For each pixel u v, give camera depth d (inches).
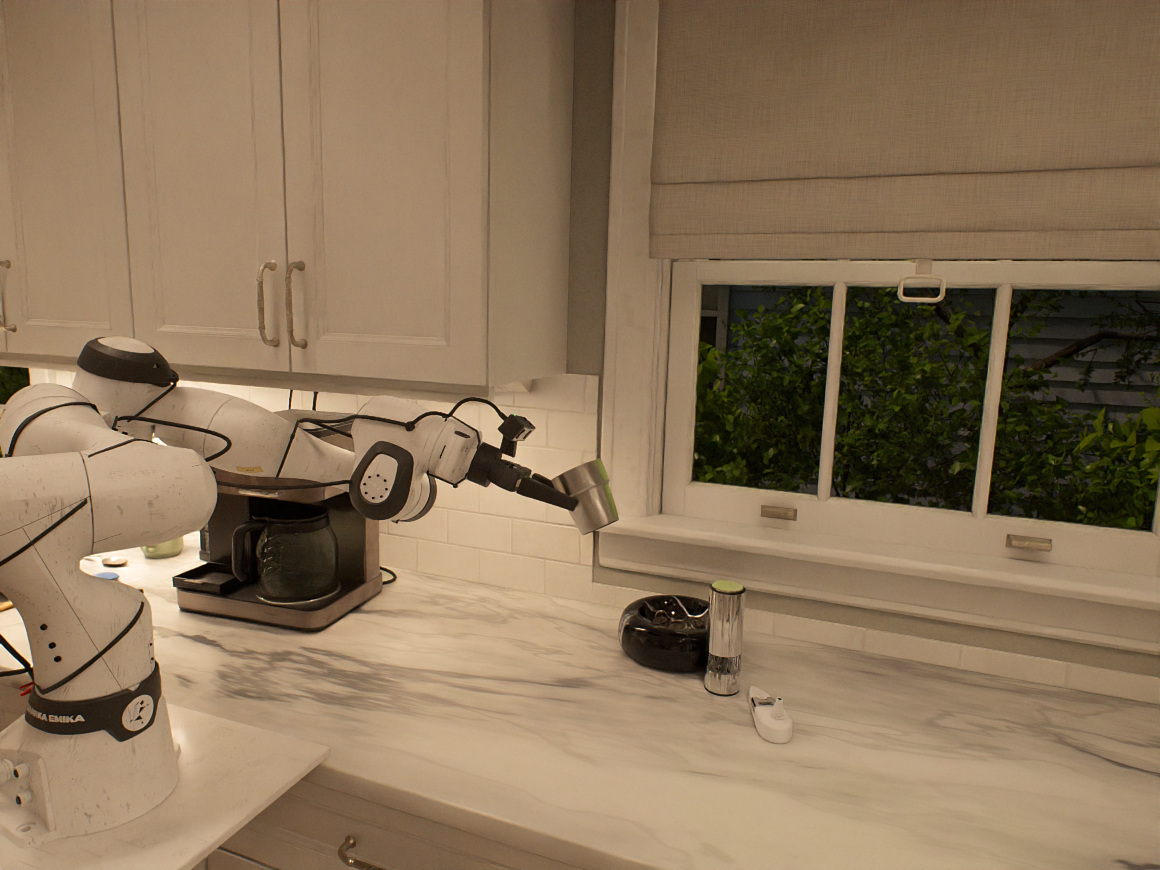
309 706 42.86
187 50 50.83
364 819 39.00
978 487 49.16
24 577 28.72
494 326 46.35
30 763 30.75
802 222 47.04
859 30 44.73
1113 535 46.63
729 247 49.28
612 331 54.76
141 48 51.99
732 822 34.08
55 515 28.86
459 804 34.80
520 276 49.06
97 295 57.26
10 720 49.49
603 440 56.17
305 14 46.61
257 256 50.88
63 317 59.01
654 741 40.32
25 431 33.14
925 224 44.58
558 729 41.21
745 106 47.65
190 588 54.80
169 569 63.89
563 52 52.23
